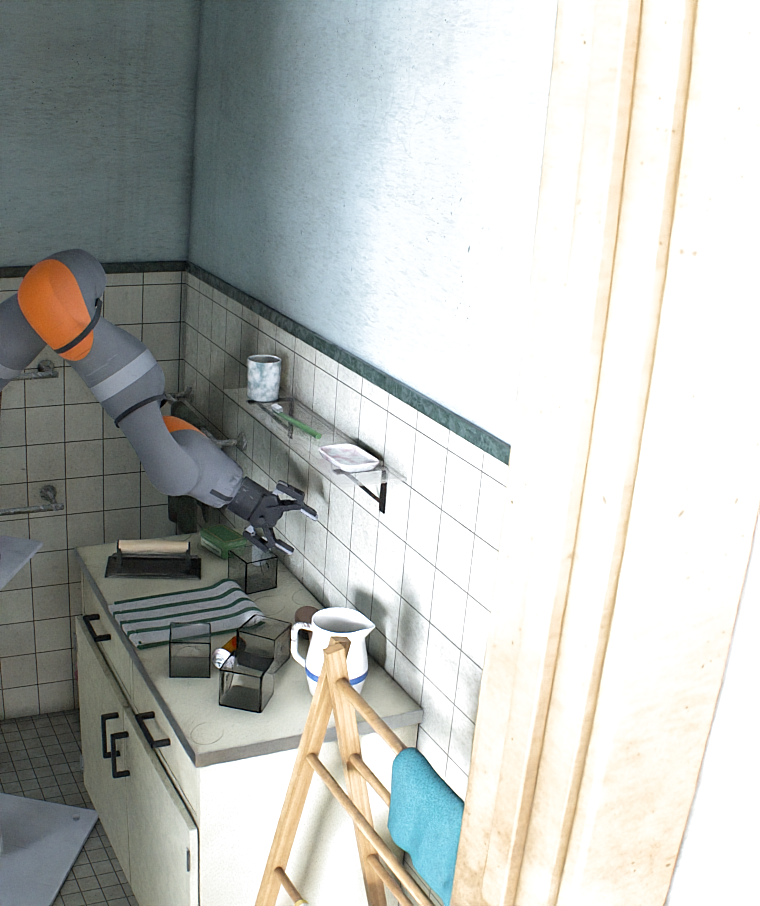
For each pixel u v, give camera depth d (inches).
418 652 80.10
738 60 20.68
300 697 80.19
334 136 85.59
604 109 22.33
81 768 108.32
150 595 93.34
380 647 85.53
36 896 98.96
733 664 27.79
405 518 80.09
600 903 27.61
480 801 30.23
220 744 73.66
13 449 117.56
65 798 114.65
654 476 23.29
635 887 28.07
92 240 114.35
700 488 23.97
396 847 84.12
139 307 118.83
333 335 88.81
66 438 119.93
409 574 80.29
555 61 24.73
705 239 21.74
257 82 98.67
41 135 108.22
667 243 22.24
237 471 86.24
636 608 24.32
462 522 73.13
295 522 98.32
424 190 74.22
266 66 96.53
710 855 30.47
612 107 22.10
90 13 106.11
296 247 93.82
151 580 96.01
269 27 95.28
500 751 29.10
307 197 91.00
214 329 113.02
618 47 21.69
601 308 23.55
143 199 115.35
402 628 81.99
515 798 27.72
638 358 22.96
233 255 107.38
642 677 25.19
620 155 22.48
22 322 83.26
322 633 77.92
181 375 123.64
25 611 124.26
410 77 74.41
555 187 24.89
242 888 78.61
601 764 25.68
